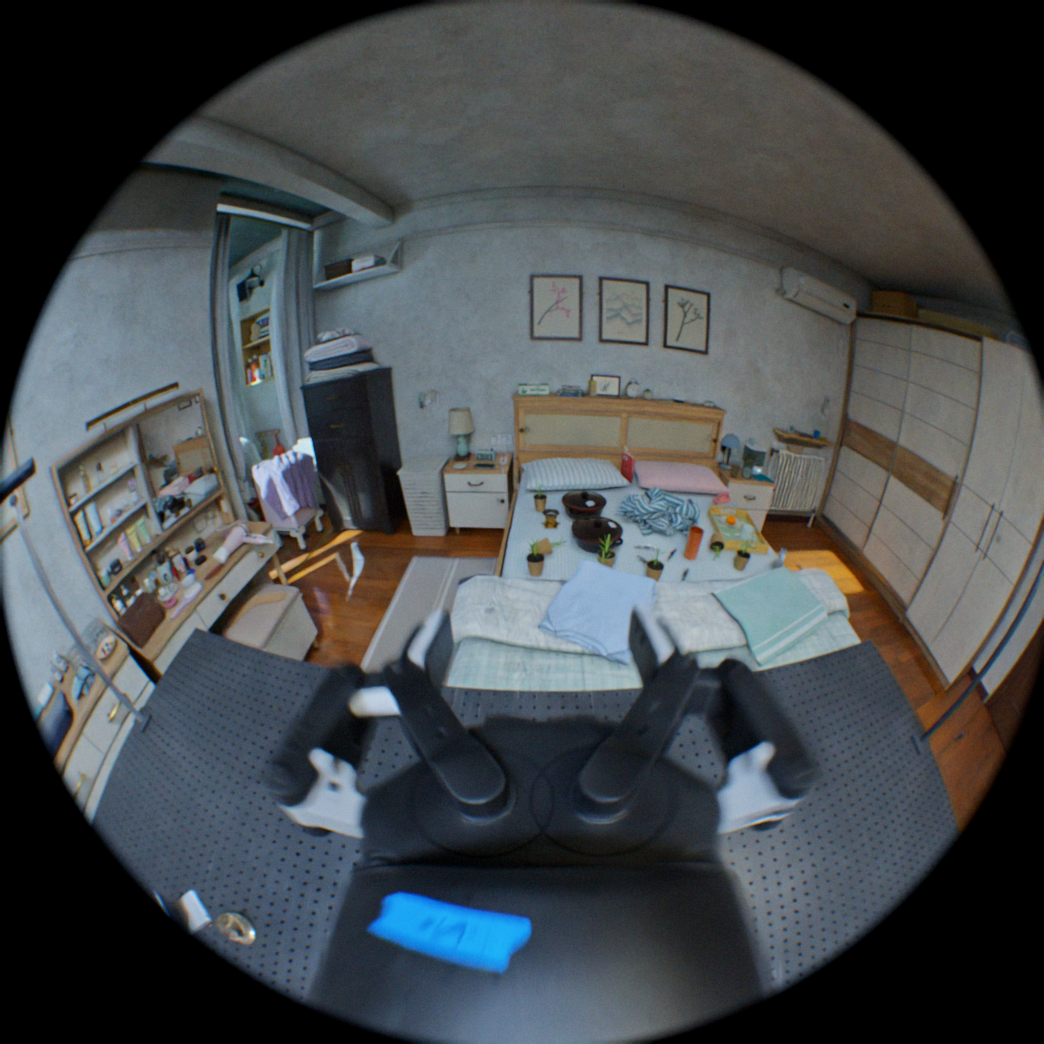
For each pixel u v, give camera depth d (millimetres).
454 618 1173
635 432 2484
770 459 2549
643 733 72
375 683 101
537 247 1983
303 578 2248
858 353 1873
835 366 2089
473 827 51
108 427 580
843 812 247
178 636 790
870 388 1831
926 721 743
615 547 1624
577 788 57
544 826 51
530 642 1036
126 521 746
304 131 491
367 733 94
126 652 493
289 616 1414
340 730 78
